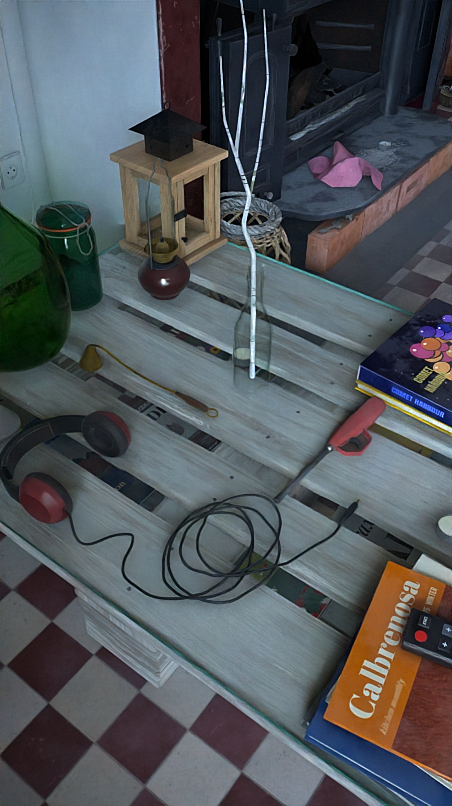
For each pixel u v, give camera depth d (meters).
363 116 2.355
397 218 2.218
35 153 1.809
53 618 1.161
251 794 0.962
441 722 0.681
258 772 0.984
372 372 1.096
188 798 0.957
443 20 2.255
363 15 2.279
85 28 1.494
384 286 1.922
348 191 1.983
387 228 2.168
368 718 0.684
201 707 1.053
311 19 2.340
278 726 0.733
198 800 0.956
